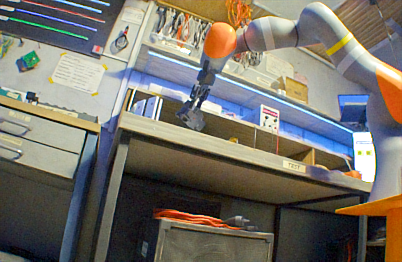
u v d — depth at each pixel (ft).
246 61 6.529
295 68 7.411
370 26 6.363
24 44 4.609
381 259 3.759
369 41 6.918
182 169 3.713
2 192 3.722
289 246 5.515
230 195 5.191
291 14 6.575
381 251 3.843
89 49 5.098
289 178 3.133
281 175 3.046
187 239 2.535
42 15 4.836
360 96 6.024
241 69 6.533
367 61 2.517
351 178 3.348
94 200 4.339
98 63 5.135
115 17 5.569
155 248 2.386
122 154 2.399
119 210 3.577
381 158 2.298
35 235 3.746
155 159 3.427
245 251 2.818
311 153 5.005
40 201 3.960
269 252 2.822
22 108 2.547
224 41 3.193
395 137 2.264
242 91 5.546
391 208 2.092
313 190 3.918
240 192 4.772
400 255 1.826
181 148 2.652
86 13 5.319
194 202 4.016
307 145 4.938
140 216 3.657
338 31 2.612
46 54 4.747
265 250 2.880
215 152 2.643
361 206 2.160
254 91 5.467
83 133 2.762
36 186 4.007
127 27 5.444
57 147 2.606
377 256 3.867
